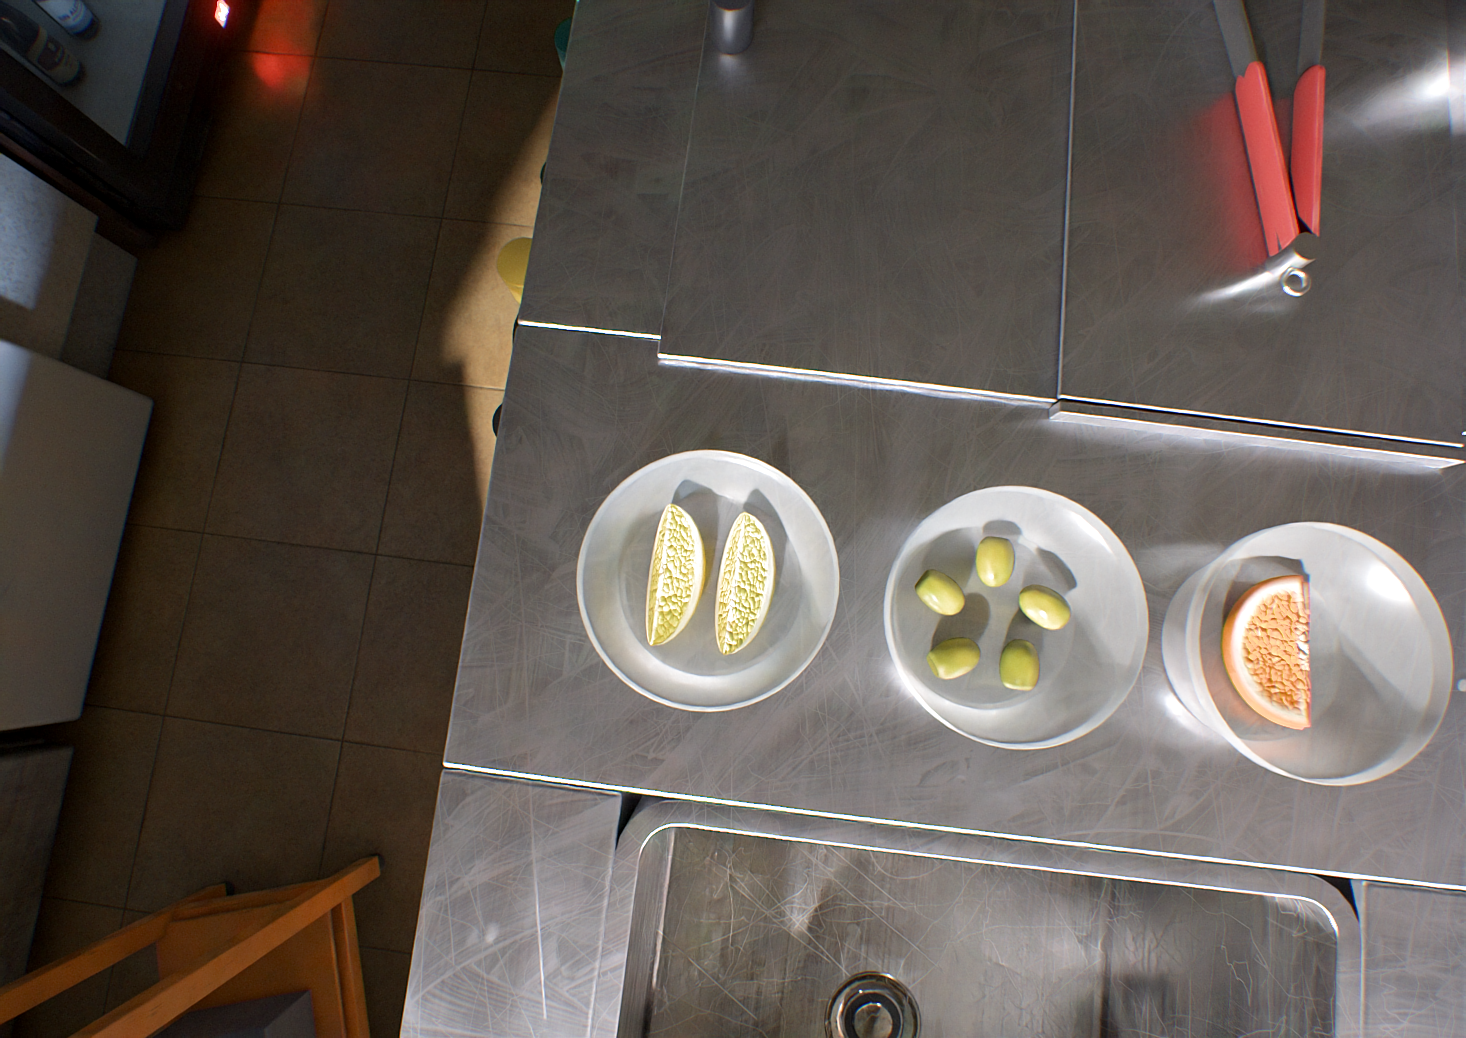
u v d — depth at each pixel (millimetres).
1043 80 369
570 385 354
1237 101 356
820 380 353
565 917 320
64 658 1115
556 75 1360
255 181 1337
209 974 761
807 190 361
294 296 1303
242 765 1186
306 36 1380
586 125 375
